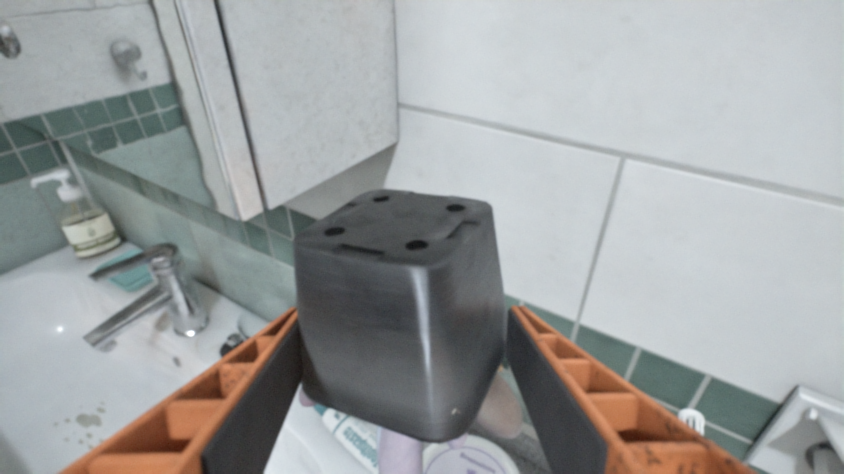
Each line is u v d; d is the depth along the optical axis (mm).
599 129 288
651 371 358
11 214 795
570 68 280
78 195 778
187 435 79
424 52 330
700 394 343
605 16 256
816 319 273
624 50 259
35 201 818
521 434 473
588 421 76
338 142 318
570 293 364
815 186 241
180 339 670
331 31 281
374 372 112
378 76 333
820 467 290
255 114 253
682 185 277
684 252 297
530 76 296
